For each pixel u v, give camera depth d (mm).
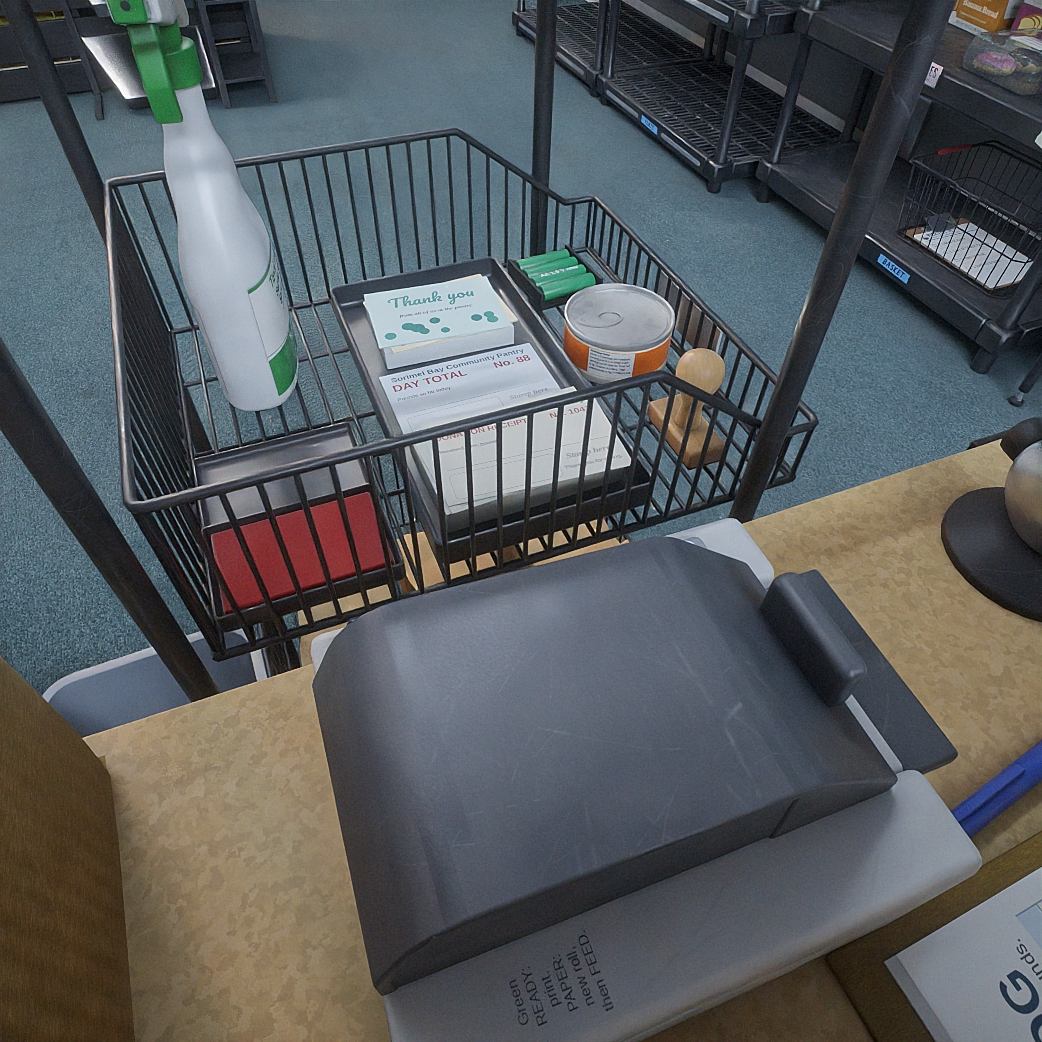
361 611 426
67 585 1363
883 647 277
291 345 541
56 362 1797
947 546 307
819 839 171
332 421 534
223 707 256
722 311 1988
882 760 175
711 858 165
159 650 356
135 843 226
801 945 157
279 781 240
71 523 283
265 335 495
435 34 3481
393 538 443
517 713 152
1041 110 1545
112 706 872
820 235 2272
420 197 2388
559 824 137
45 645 1278
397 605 168
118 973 196
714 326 545
